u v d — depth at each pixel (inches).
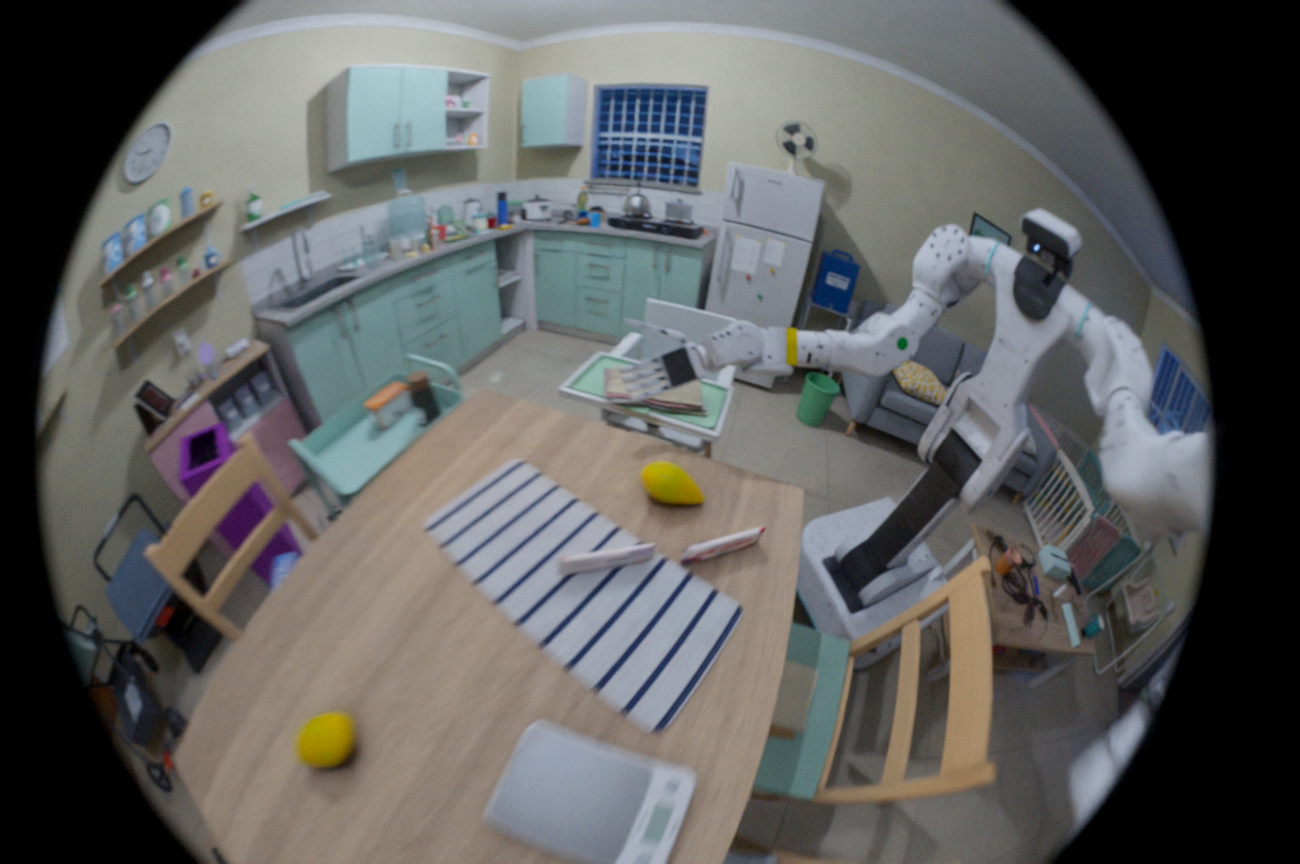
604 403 33.82
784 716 22.67
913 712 15.84
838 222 76.49
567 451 29.03
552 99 70.39
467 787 11.36
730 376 41.04
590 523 23.88
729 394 36.28
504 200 81.48
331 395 53.70
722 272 79.22
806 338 26.96
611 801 11.18
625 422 44.15
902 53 28.60
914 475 73.84
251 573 41.23
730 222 71.23
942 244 19.09
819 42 41.65
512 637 17.82
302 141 34.36
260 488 41.71
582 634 18.26
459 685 15.34
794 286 74.18
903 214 65.82
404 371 70.13
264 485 47.11
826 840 22.50
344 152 40.68
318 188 45.19
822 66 47.83
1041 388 66.24
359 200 56.80
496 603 19.07
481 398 33.73
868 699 37.28
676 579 21.18
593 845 9.42
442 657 16.31
